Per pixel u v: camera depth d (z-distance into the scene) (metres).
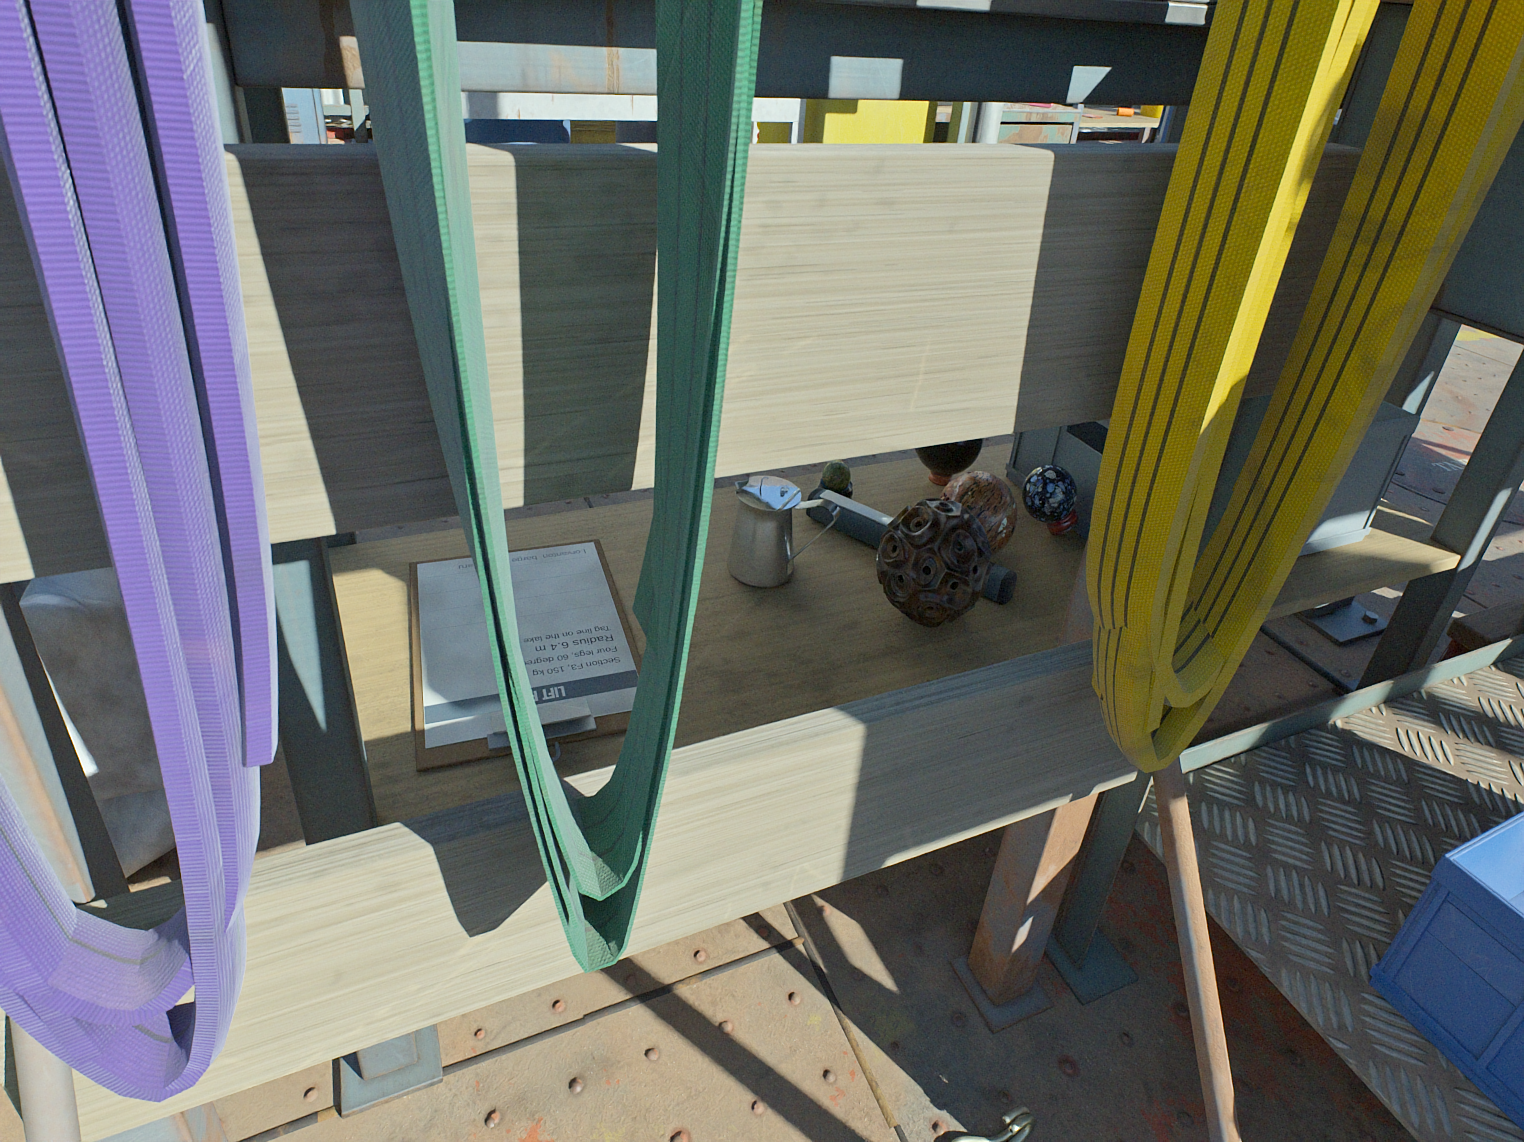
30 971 0.340
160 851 0.974
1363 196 0.474
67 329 0.244
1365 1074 0.670
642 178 0.364
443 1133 0.787
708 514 0.359
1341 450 0.504
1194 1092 0.860
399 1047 0.805
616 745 0.815
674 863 0.569
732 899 0.610
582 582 1.013
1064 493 1.130
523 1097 0.816
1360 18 0.371
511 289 0.364
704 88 0.294
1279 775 0.925
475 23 0.472
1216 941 1.001
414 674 0.869
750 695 0.883
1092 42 0.623
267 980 0.479
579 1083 0.827
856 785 0.607
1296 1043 0.908
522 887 0.524
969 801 0.672
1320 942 0.763
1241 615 0.560
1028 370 0.496
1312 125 0.389
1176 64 0.660
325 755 0.634
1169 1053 0.891
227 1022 0.394
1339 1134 0.837
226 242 0.263
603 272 0.376
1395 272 0.465
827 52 0.553
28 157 0.225
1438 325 1.280
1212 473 0.484
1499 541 1.817
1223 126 0.401
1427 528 1.265
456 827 0.493
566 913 0.438
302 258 0.329
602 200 0.362
